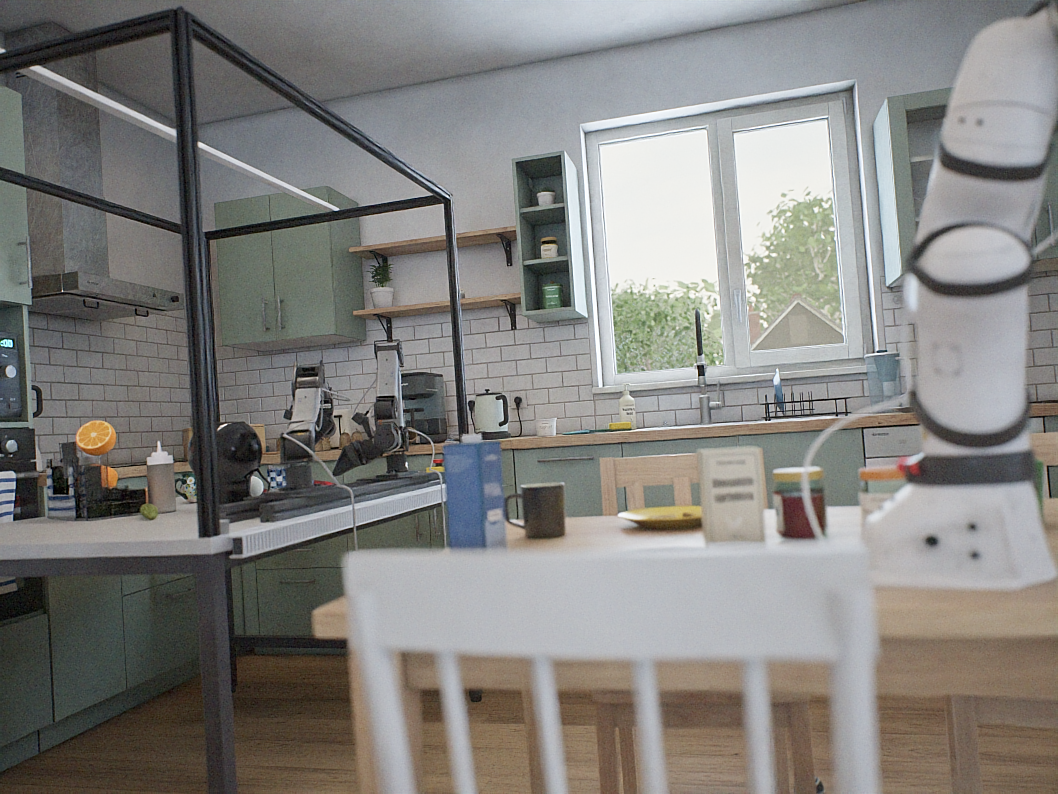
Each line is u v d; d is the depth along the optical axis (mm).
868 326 3660
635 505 1991
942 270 839
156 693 3153
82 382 3592
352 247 3953
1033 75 871
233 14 3313
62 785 2353
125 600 2946
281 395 4265
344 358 4173
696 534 1382
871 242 3545
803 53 3627
